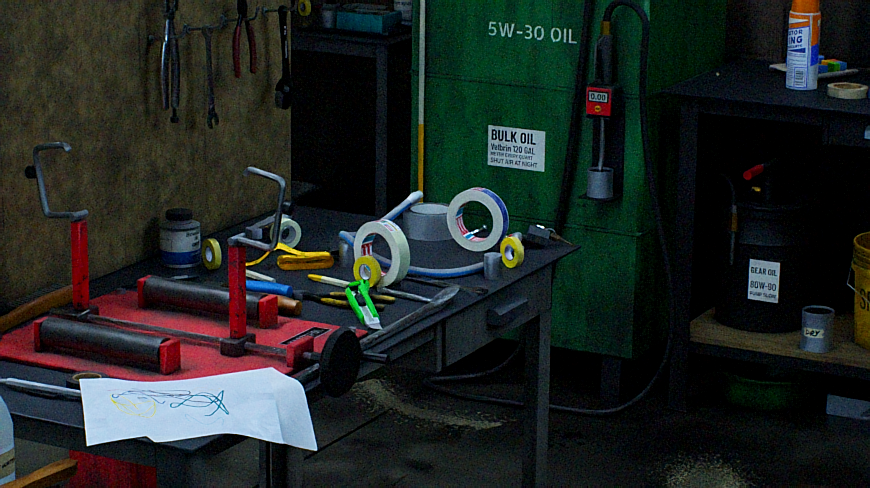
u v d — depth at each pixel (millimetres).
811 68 5852
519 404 6063
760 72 6119
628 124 5895
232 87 4211
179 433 3128
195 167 4135
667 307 6203
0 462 3106
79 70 3775
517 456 5699
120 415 3169
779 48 6369
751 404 6064
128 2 3875
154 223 4038
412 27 6143
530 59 5987
